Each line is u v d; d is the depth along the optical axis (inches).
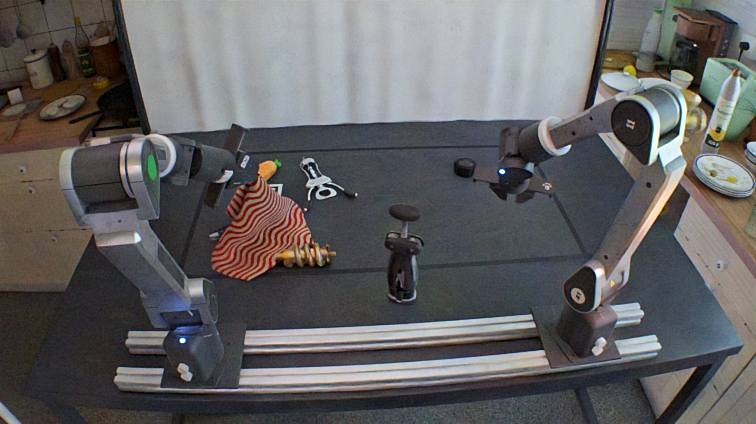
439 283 37.77
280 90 53.93
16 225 69.64
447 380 30.52
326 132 55.58
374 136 54.88
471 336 32.83
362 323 34.74
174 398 29.41
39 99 70.83
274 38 50.22
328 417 66.04
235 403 29.81
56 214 69.19
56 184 65.91
